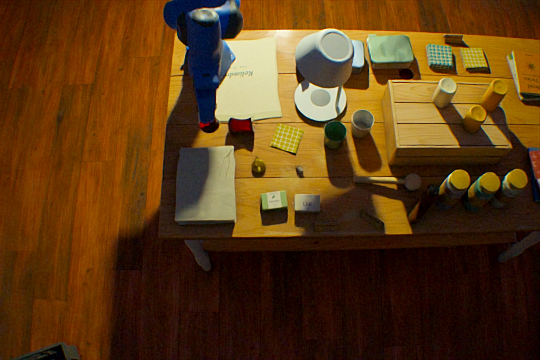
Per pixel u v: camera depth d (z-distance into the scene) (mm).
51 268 2503
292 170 1843
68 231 2575
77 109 2836
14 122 2815
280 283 2477
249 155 1866
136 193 2649
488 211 1779
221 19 1383
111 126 2792
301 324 2403
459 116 1751
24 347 2351
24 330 2383
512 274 2469
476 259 2503
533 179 1803
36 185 2670
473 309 2410
